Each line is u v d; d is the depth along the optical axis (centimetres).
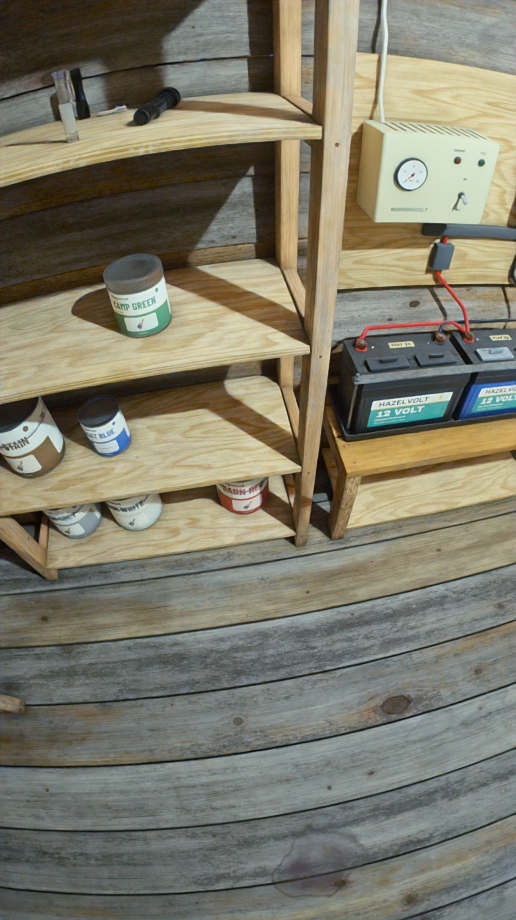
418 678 118.5
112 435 106.1
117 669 122.2
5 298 91.7
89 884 84.1
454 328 123.8
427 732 109.0
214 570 142.2
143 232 86.8
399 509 146.5
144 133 47.3
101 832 93.6
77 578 139.7
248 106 55.8
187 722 113.3
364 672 120.7
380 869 87.1
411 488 151.2
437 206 77.6
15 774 101.4
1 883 80.9
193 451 112.0
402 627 128.1
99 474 108.5
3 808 94.8
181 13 52.1
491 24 55.3
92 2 47.3
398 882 84.3
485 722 108.9
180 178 78.3
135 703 116.3
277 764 106.1
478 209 78.5
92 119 58.7
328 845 92.2
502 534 145.0
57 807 96.8
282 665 123.0
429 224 91.5
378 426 116.1
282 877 87.3
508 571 136.7
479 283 108.8
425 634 126.3
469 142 66.3
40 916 76.5
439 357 105.5
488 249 99.8
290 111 52.6
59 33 50.2
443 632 126.3
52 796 98.6
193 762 106.6
